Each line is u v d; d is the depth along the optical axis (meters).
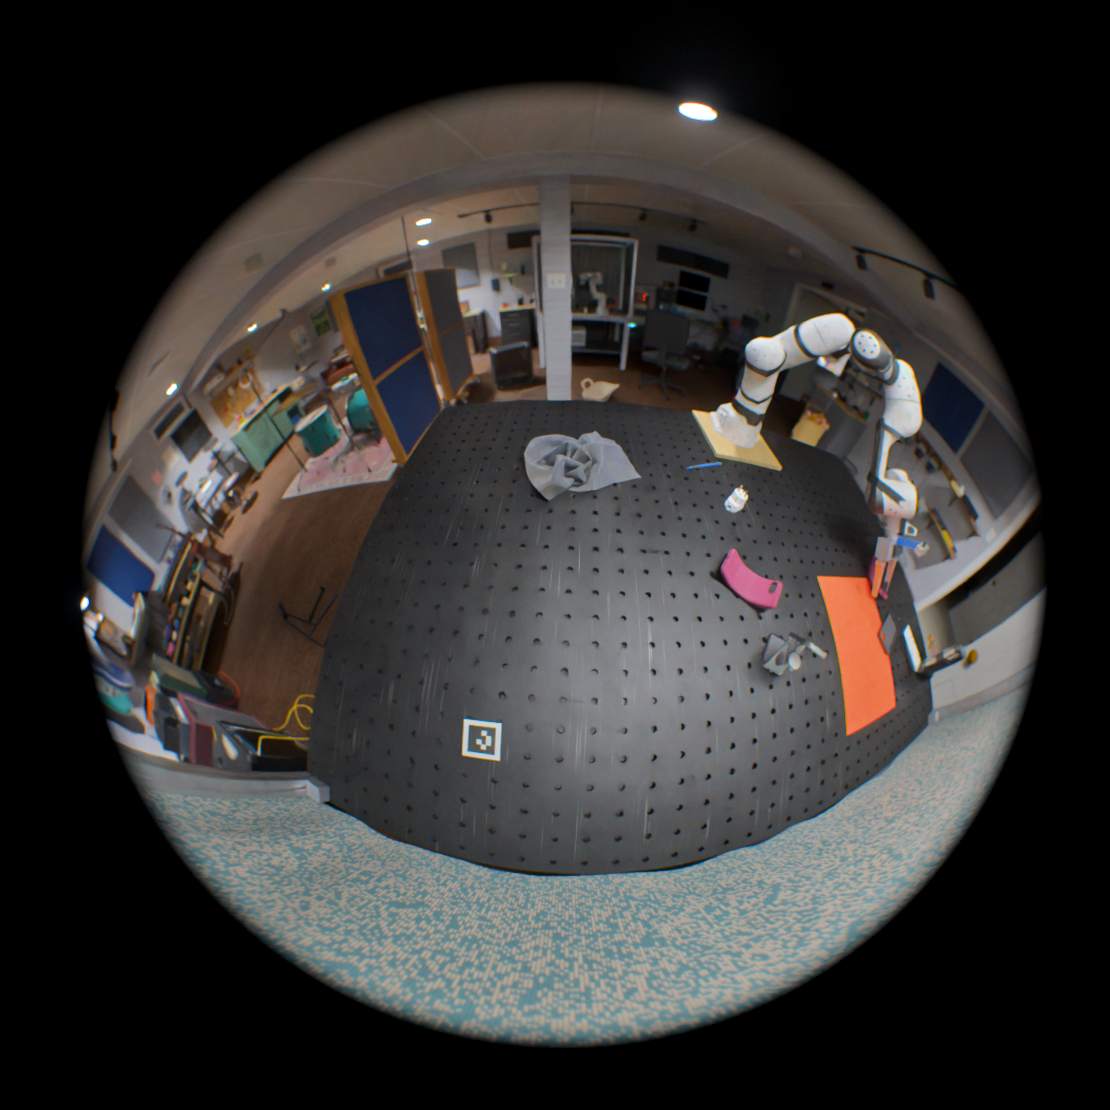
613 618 0.491
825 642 0.434
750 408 0.652
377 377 1.232
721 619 0.491
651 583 0.526
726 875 0.179
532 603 0.509
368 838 0.228
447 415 0.893
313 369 3.092
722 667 0.434
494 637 0.475
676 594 0.513
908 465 1.001
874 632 0.423
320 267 0.903
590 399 2.224
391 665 0.440
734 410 0.709
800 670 0.411
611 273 2.270
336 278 1.608
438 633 0.477
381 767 0.336
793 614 0.477
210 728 0.351
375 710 0.392
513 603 0.509
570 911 0.156
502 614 0.498
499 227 1.849
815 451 0.846
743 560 0.551
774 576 0.528
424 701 0.410
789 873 0.115
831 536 0.592
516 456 0.732
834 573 0.526
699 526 0.600
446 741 0.376
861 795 0.191
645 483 0.672
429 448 0.780
